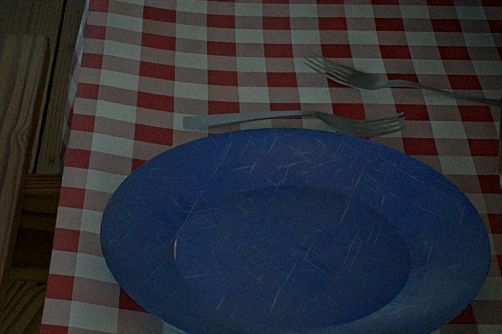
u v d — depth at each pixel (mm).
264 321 887
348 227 971
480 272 903
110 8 1216
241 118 1076
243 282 920
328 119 1076
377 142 1067
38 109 1741
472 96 1125
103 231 935
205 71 1152
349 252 947
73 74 1637
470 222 950
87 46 1157
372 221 977
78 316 874
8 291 1766
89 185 993
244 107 1108
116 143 1043
